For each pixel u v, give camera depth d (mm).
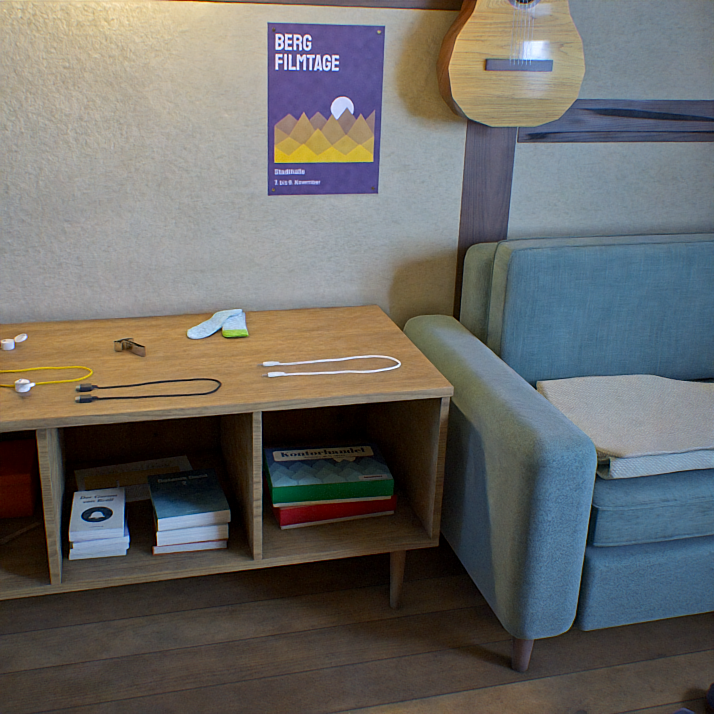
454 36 2254
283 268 2462
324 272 2496
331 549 2131
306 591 2348
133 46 2172
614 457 1986
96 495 2188
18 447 2302
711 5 2520
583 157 2579
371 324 2409
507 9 2246
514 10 2242
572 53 2326
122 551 2076
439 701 1992
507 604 1983
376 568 2455
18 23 2091
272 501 2179
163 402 1899
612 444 2080
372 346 2254
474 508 2124
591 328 2410
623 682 2069
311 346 2239
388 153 2427
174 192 2316
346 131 2375
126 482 2382
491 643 2181
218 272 2419
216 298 2442
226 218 2374
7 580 1975
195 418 2538
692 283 2436
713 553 2061
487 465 2033
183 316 2417
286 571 2428
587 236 2432
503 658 2132
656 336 2473
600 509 1953
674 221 2730
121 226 2311
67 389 1945
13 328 2286
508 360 2384
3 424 1794
